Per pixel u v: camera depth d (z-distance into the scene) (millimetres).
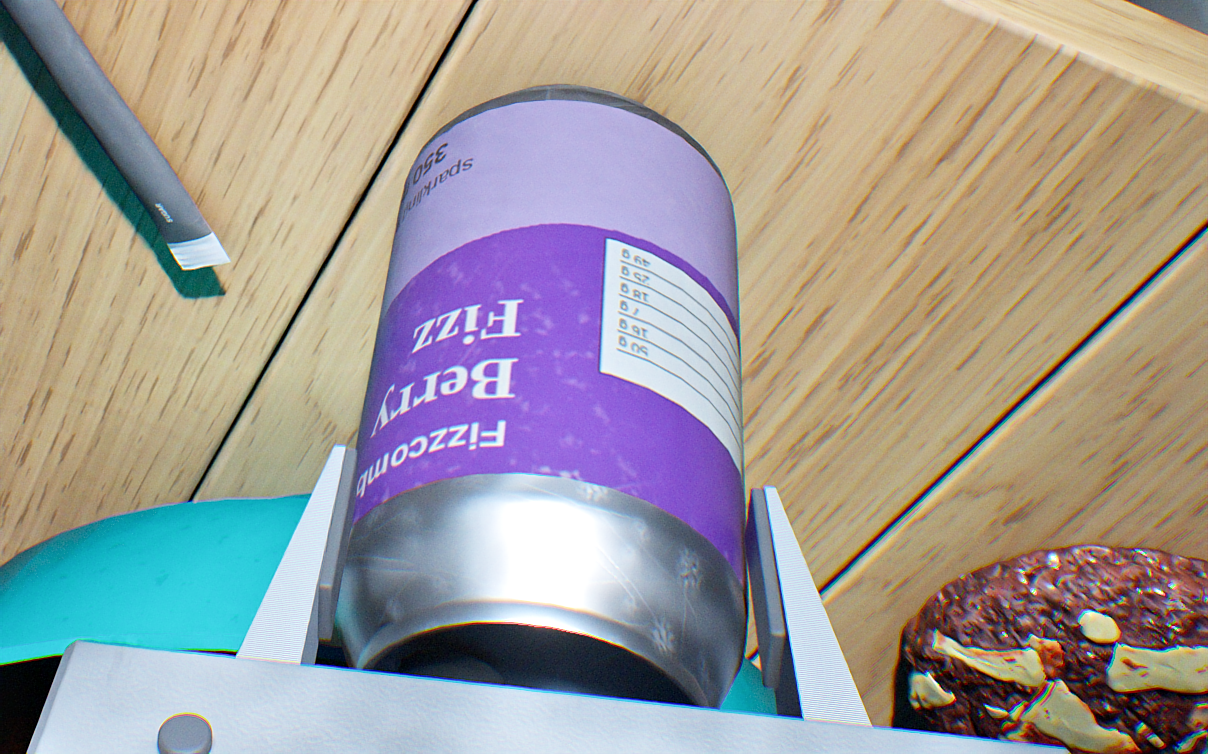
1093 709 409
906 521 411
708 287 308
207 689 202
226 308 401
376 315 395
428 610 257
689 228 314
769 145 347
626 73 341
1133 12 339
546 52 341
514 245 302
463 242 308
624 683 261
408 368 293
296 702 200
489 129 329
